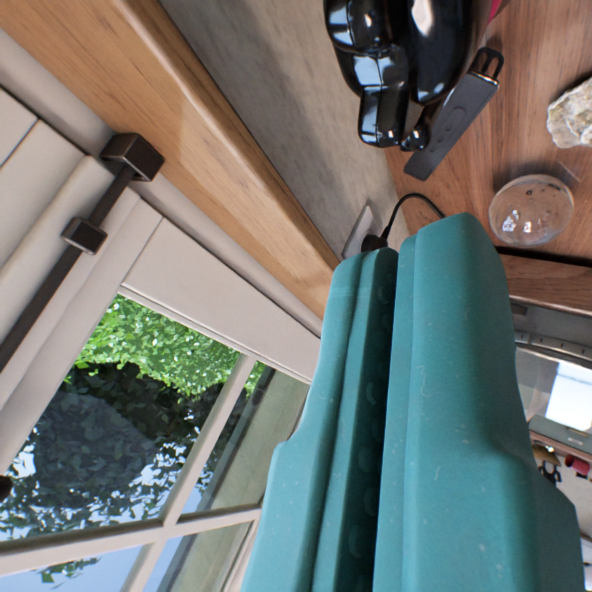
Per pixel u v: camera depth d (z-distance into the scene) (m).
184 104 0.205
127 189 0.288
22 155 0.240
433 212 0.512
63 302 0.270
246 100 0.269
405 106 0.171
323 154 0.367
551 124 0.297
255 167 0.248
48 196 0.258
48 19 0.189
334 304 0.057
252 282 0.474
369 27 0.132
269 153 0.303
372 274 0.056
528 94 0.300
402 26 0.143
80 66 0.217
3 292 0.238
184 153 0.264
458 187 0.442
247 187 0.270
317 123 0.346
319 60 0.326
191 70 0.191
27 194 0.248
